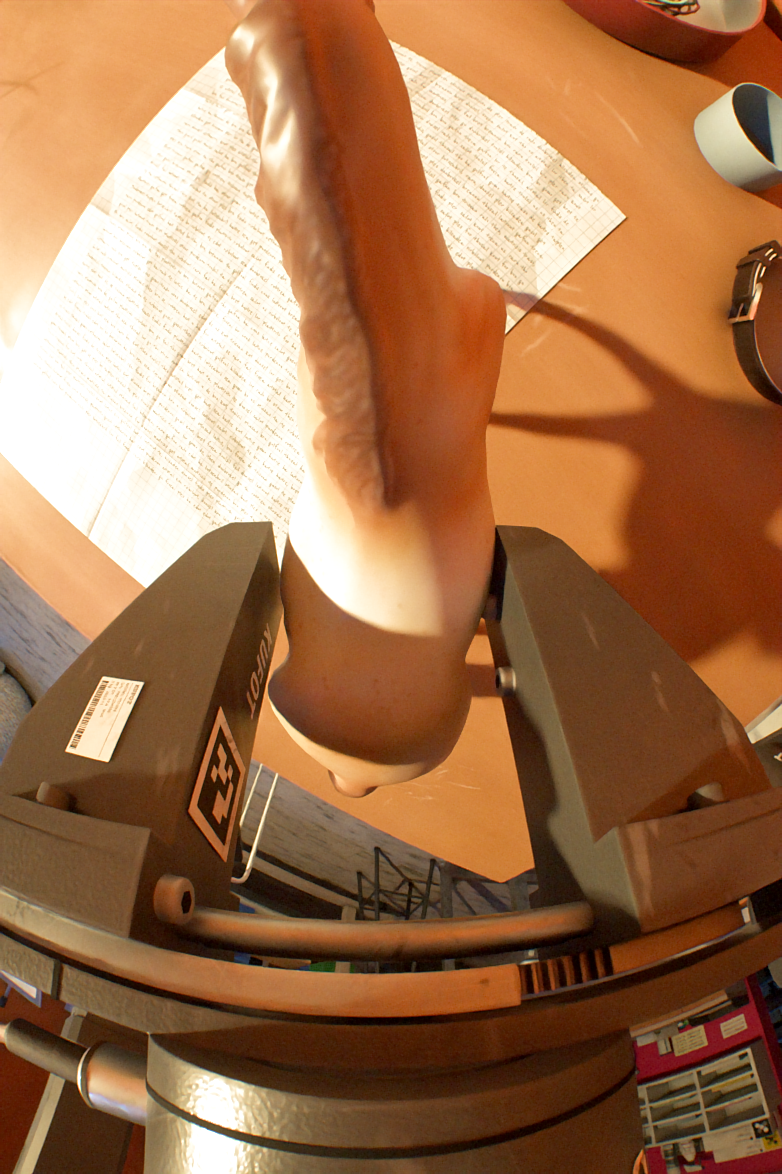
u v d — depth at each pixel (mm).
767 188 119
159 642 68
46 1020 1390
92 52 83
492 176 138
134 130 118
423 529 78
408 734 91
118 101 106
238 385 177
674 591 217
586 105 118
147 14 77
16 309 153
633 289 157
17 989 529
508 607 91
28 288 149
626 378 174
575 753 57
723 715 62
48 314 156
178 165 131
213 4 82
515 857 324
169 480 195
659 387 174
